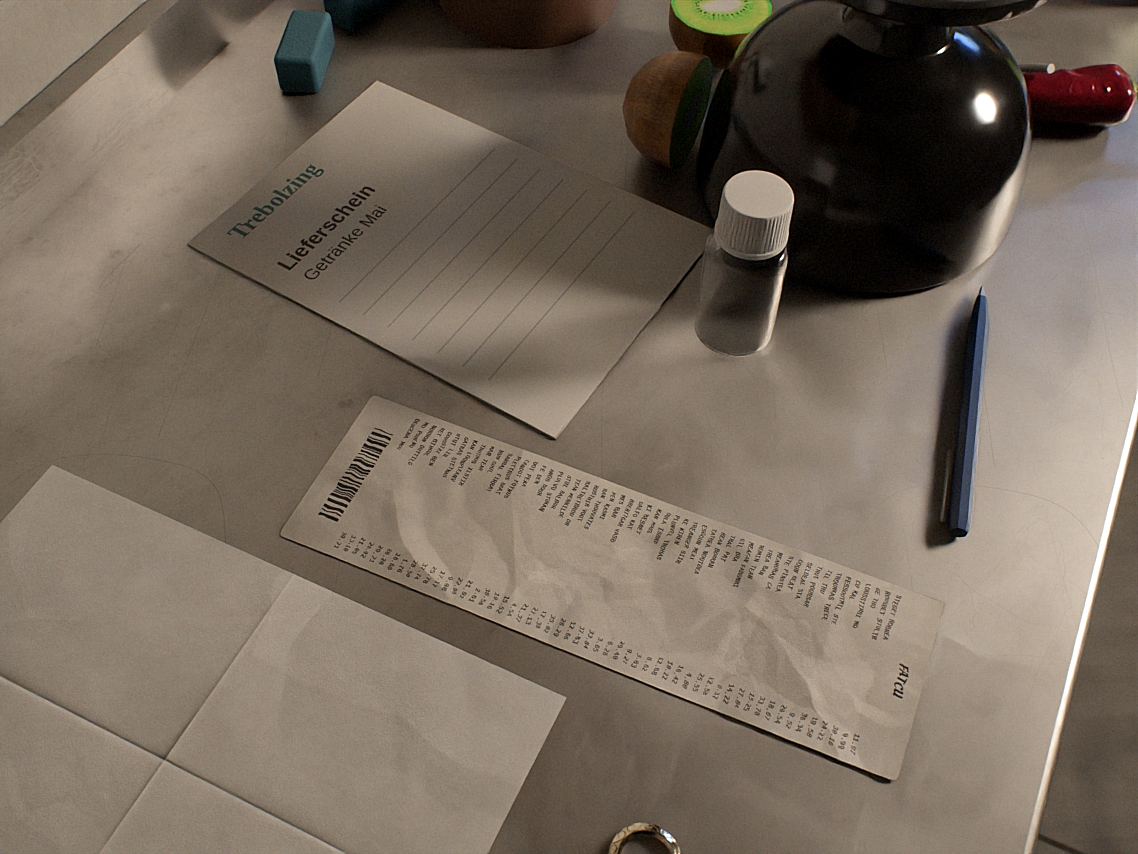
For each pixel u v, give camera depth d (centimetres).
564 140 62.9
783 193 48.7
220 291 56.2
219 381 53.1
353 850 41.2
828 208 53.5
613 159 62.1
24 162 56.2
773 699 44.6
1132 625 147.2
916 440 51.8
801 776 43.0
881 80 52.3
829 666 45.4
